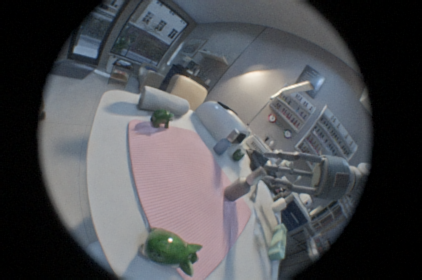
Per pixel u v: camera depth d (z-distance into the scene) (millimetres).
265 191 261
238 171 256
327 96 520
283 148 883
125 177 79
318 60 502
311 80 623
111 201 51
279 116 922
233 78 1270
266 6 465
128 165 92
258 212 160
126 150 103
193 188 127
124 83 1618
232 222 109
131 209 60
